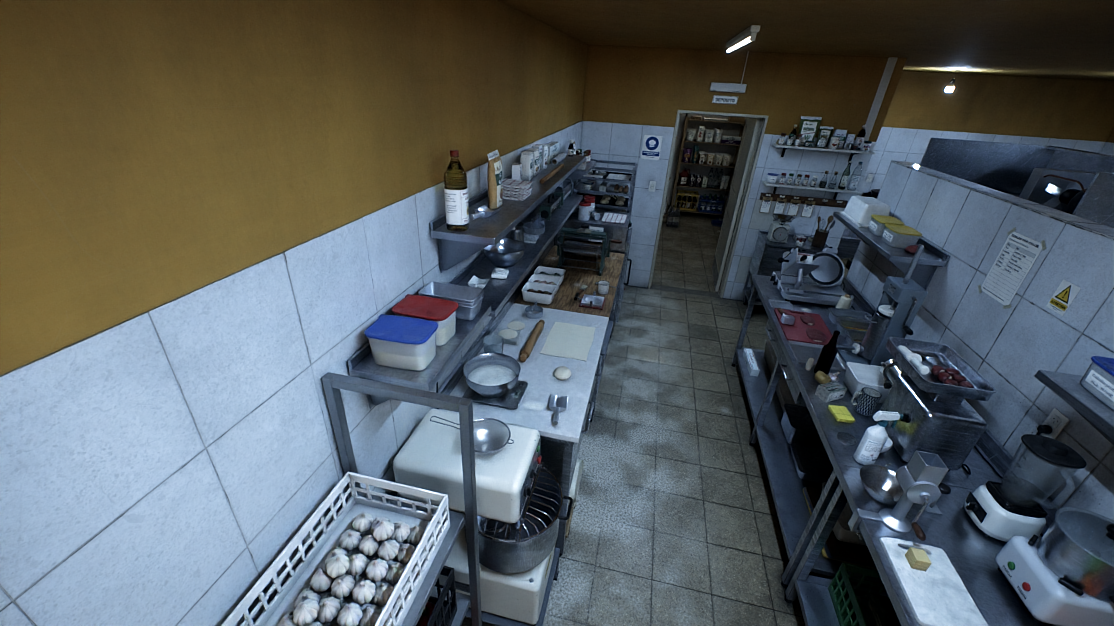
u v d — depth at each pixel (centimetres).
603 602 223.4
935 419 178.2
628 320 488.0
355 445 152.5
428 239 182.0
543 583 192.1
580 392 228.8
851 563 226.1
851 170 458.9
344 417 137.2
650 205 519.7
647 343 446.8
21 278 63.9
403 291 168.9
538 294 311.7
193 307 89.0
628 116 483.3
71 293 69.8
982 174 307.9
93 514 77.0
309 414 127.3
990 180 308.4
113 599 82.2
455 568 187.0
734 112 459.6
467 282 215.5
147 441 84.1
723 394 379.0
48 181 65.2
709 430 338.6
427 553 123.6
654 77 461.5
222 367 97.5
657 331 469.4
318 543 127.8
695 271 625.6
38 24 61.7
